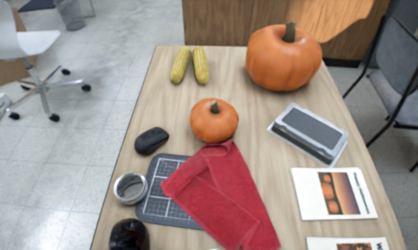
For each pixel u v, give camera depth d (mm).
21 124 1668
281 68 653
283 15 1805
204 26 1906
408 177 1370
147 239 440
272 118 676
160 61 868
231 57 886
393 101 1181
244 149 603
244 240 444
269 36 681
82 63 2188
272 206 503
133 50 2328
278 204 506
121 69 2113
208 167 552
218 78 800
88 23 2777
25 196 1287
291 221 480
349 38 1913
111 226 472
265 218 476
